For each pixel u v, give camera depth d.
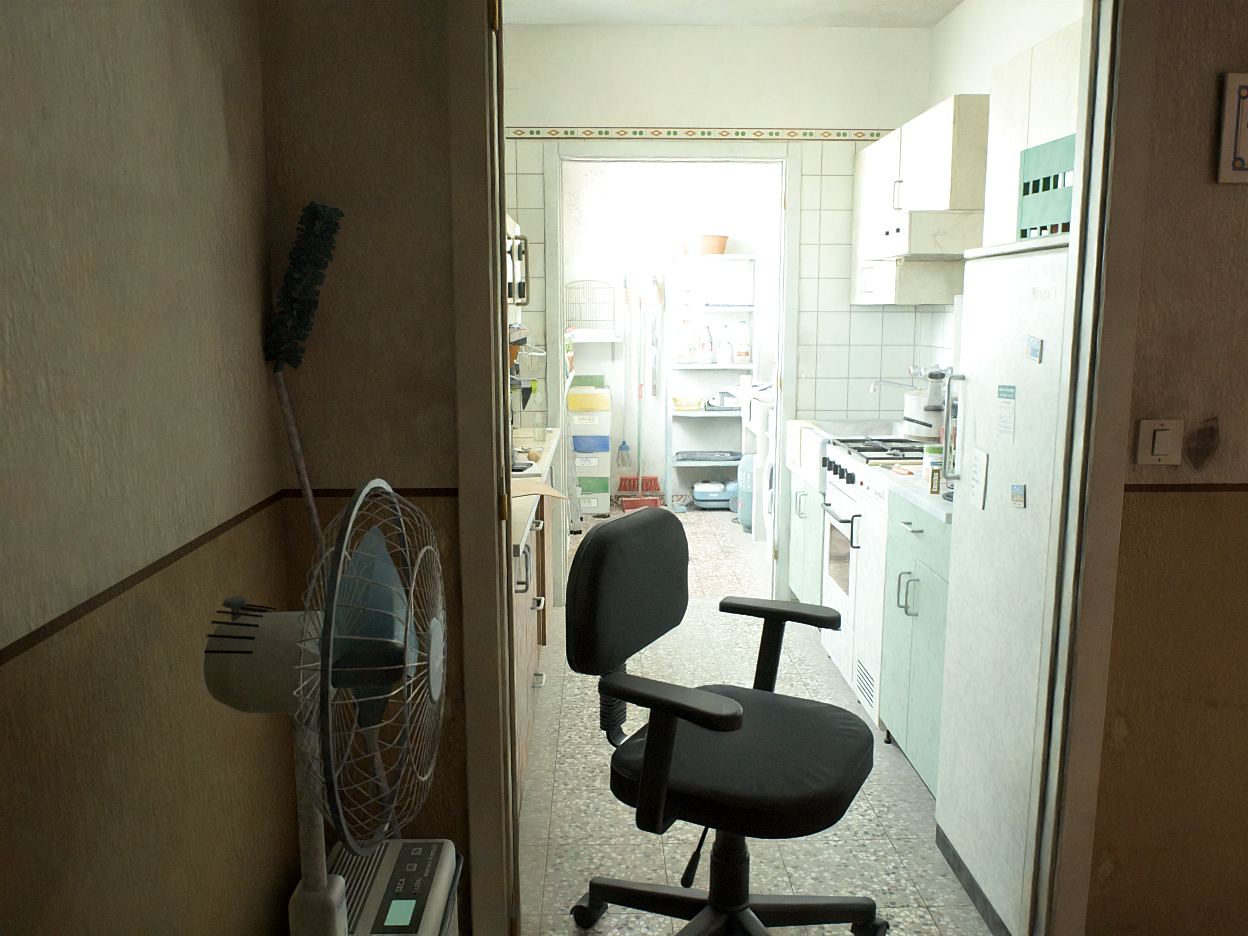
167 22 1.219
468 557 1.685
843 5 3.938
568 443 5.974
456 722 1.746
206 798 1.333
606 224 6.680
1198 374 1.687
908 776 2.918
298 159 1.586
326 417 1.653
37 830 0.927
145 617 1.158
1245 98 1.599
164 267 1.214
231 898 1.418
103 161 1.061
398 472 1.672
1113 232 1.631
